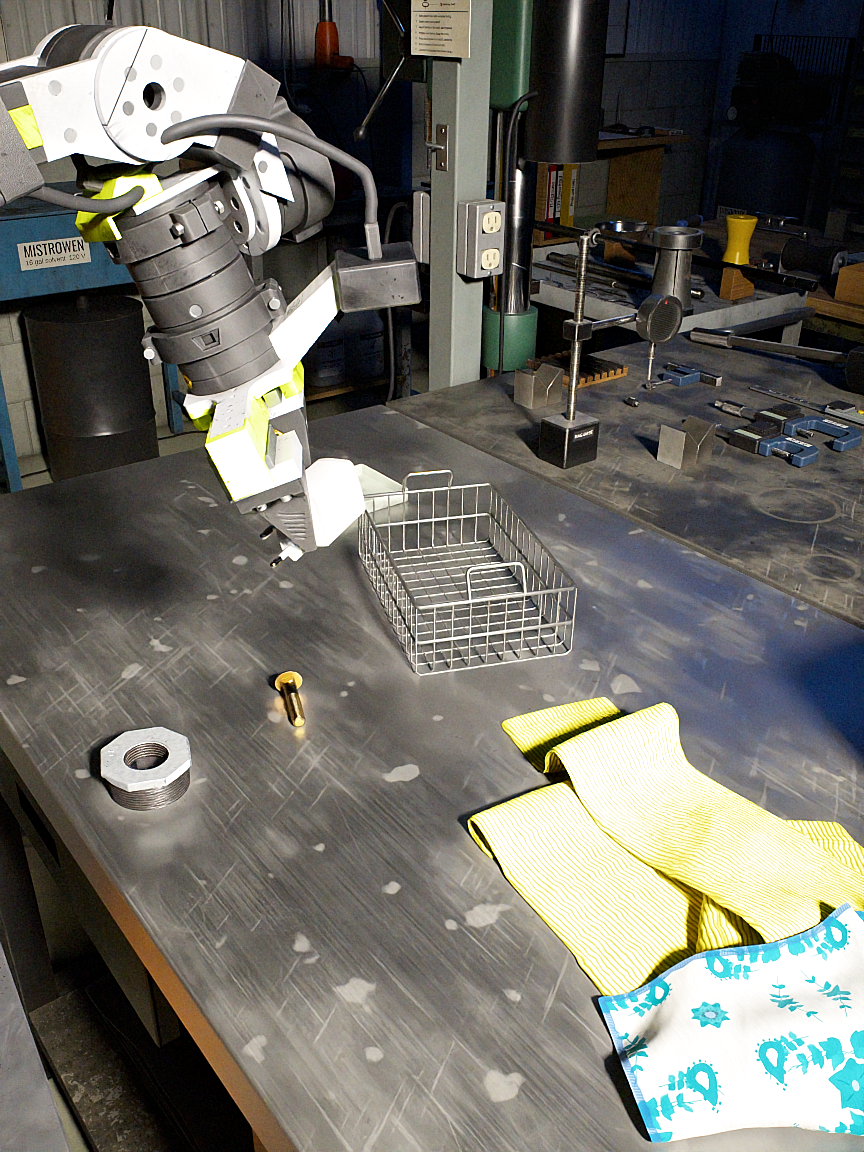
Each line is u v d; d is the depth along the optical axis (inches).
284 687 34.49
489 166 175.77
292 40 145.67
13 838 54.03
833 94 183.41
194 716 33.88
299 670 36.29
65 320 124.30
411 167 151.75
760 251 110.67
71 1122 59.22
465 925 26.28
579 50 61.89
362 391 172.64
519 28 62.70
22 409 143.55
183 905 26.75
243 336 21.16
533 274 99.59
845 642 38.29
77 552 43.90
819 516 47.85
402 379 155.26
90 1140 53.24
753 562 43.77
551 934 26.05
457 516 44.22
